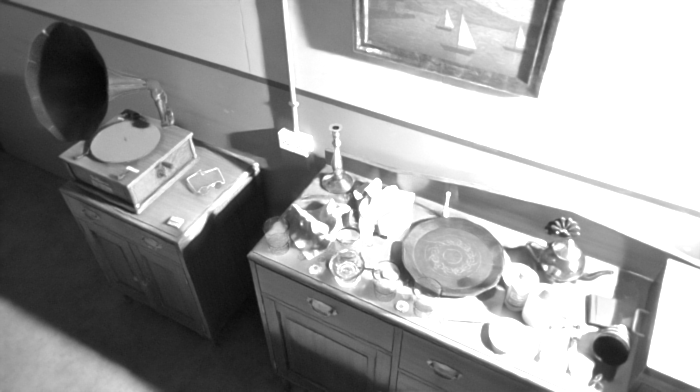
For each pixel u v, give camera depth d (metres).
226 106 2.073
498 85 1.424
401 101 1.650
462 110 1.563
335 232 1.568
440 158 1.717
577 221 1.556
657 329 1.294
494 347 1.407
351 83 1.700
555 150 1.498
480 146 1.611
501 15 1.303
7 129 3.204
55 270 2.760
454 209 1.767
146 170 1.900
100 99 1.846
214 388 2.300
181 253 1.905
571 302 1.505
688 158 1.331
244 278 2.386
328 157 1.904
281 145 1.999
